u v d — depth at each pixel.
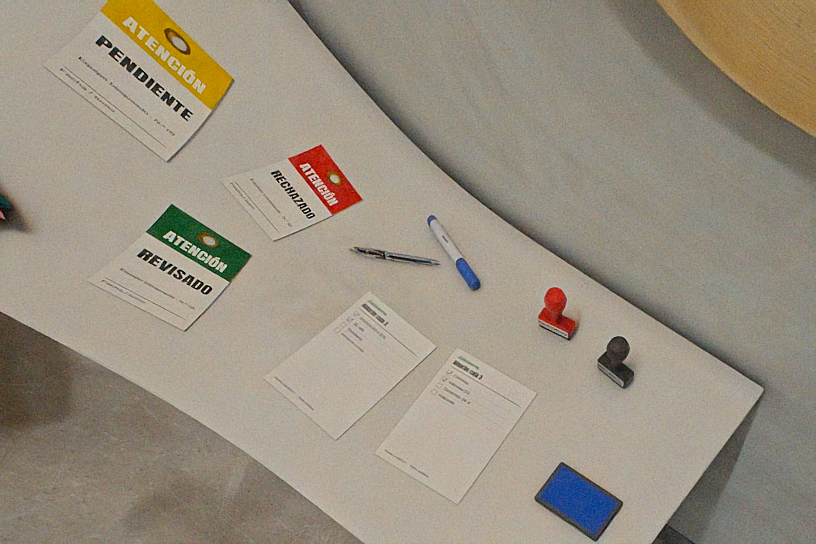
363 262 0.724
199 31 0.773
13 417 1.671
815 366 0.607
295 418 0.663
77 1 0.763
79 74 0.746
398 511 0.632
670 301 0.674
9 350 1.718
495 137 0.661
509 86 0.602
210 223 0.724
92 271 0.698
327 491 0.637
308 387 0.673
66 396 1.693
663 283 0.655
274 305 0.703
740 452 0.877
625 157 0.551
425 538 0.623
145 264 0.704
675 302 0.669
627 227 0.617
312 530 1.601
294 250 0.724
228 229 0.725
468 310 0.708
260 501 1.624
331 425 0.659
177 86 0.756
